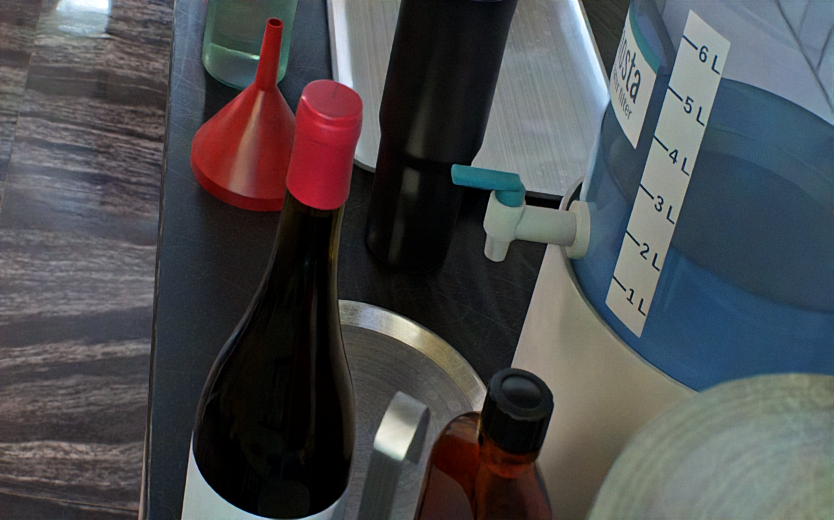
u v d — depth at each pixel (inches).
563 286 35.11
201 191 43.51
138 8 110.18
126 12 109.40
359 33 51.95
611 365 33.78
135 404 80.11
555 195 46.16
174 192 43.19
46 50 103.40
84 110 99.05
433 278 42.95
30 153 94.26
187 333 38.90
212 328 39.27
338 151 25.77
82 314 84.35
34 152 94.43
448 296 42.50
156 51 106.33
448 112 39.75
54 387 79.56
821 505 14.34
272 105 43.34
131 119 99.48
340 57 49.78
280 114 43.52
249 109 43.28
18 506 72.81
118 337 83.67
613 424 34.16
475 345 41.18
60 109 98.53
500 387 26.56
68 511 73.42
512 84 51.71
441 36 38.66
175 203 42.82
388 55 51.27
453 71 39.11
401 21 39.55
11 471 74.39
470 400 39.20
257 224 42.96
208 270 40.96
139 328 84.62
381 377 39.15
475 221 45.46
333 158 25.84
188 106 46.57
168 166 44.04
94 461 76.34
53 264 86.92
